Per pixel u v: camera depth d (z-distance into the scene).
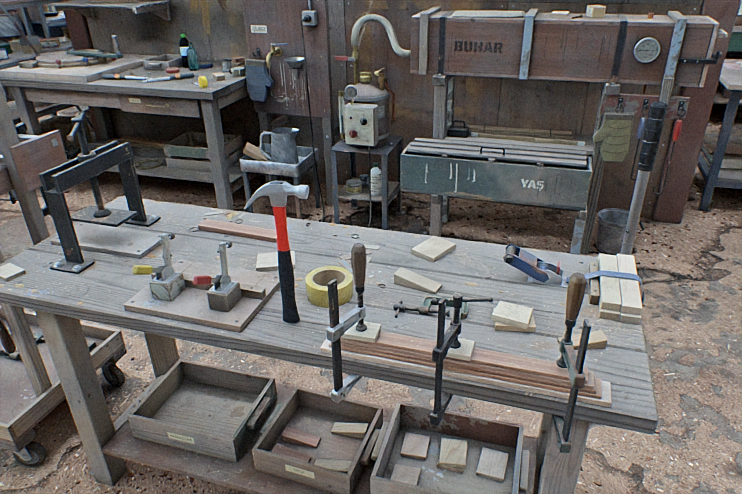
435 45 2.846
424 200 3.807
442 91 2.941
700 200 3.724
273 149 3.348
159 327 1.287
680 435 2.003
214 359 2.403
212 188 4.018
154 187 4.045
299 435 1.744
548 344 1.187
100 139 4.309
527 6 3.151
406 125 3.679
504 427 1.683
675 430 2.023
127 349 2.471
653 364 2.334
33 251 1.579
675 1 2.935
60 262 1.506
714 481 1.834
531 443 1.739
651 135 1.683
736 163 3.634
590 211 2.997
